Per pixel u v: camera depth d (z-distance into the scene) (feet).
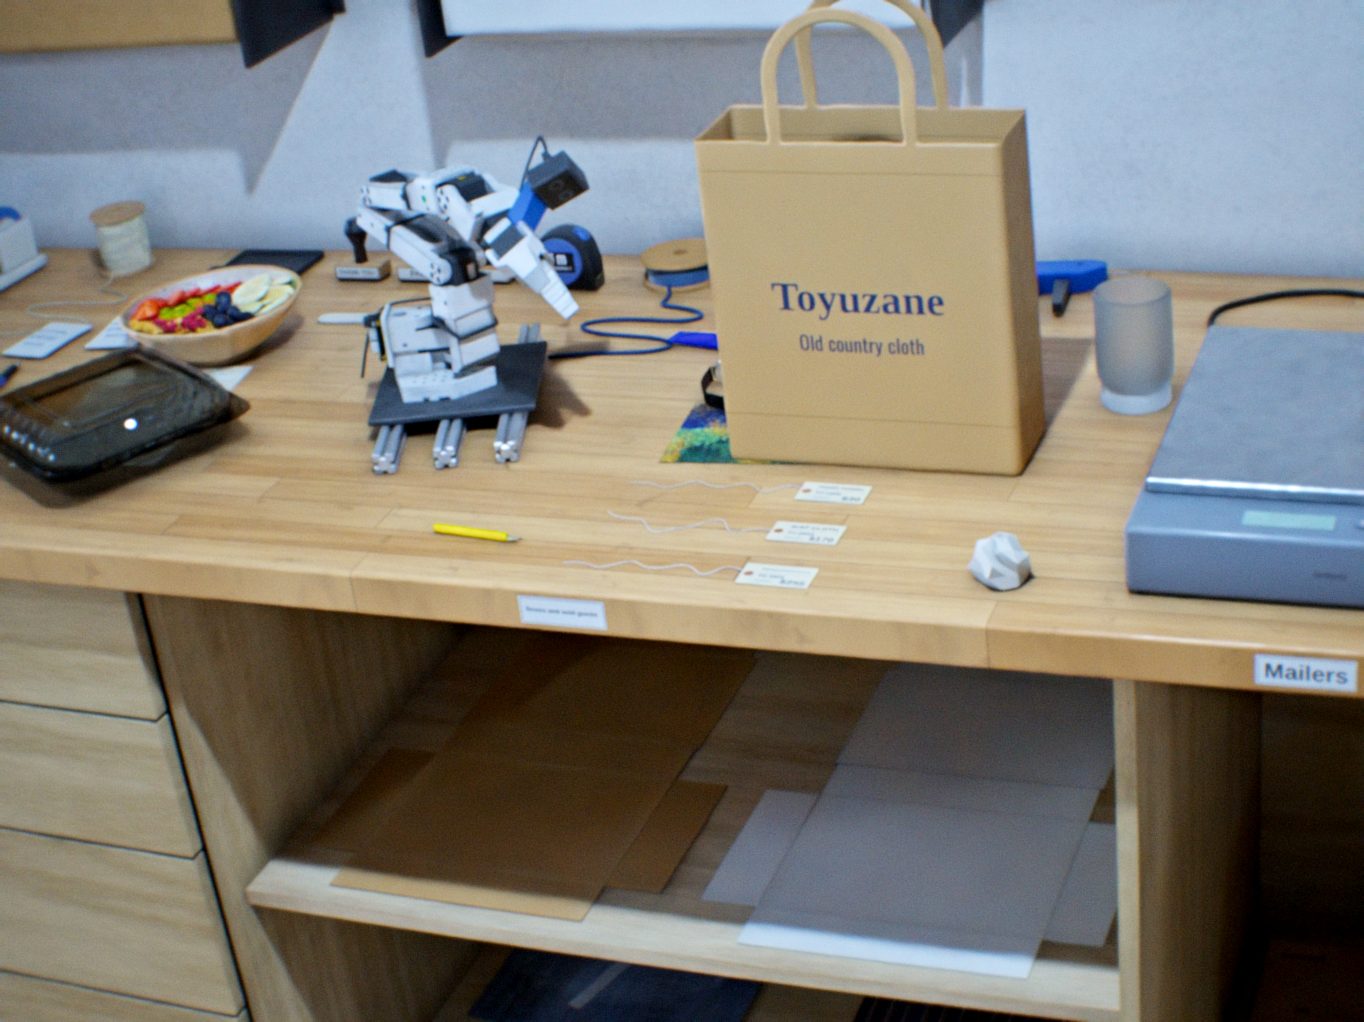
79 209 9.381
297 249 9.062
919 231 6.303
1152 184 7.711
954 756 7.805
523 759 8.108
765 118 6.308
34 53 9.105
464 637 8.968
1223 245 7.717
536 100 8.404
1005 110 6.392
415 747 8.279
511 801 7.875
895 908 7.082
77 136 9.216
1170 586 5.810
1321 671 5.538
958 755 7.808
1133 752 6.034
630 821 7.685
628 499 6.706
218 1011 7.728
